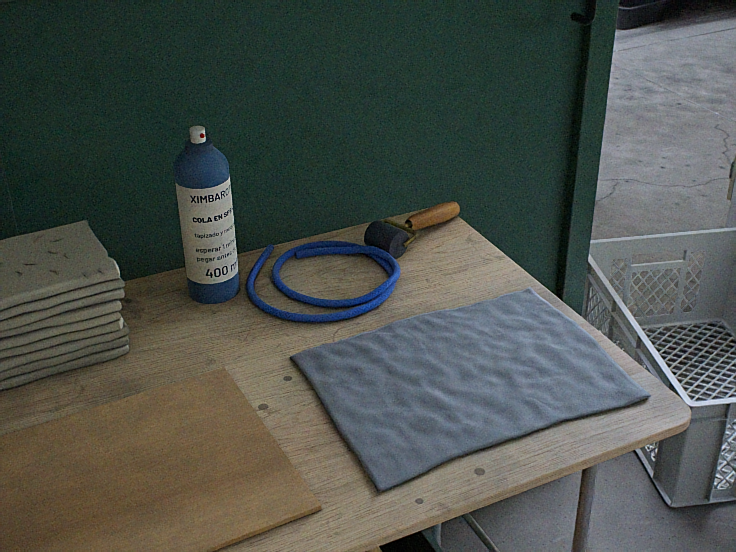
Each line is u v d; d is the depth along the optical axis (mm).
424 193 1587
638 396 1087
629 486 1978
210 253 1224
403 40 1441
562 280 1803
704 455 1868
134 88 1297
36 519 939
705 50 4160
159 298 1274
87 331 1128
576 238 1761
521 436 1039
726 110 3609
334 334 1202
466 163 1597
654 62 4043
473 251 1368
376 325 1218
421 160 1555
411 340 1182
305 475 994
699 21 4490
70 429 1048
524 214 1704
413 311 1243
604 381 1114
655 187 3091
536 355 1156
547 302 1249
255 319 1231
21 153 1271
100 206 1352
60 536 920
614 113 3596
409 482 985
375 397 1092
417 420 1056
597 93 1627
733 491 1931
